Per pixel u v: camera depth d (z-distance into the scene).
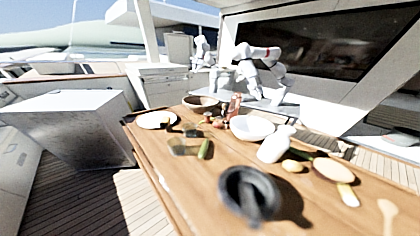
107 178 1.118
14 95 1.391
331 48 6.387
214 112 1.048
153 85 1.693
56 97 0.884
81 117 0.769
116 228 0.815
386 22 2.095
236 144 0.694
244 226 0.369
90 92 1.007
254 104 1.247
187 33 4.040
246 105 1.228
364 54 4.769
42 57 3.023
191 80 2.012
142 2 1.658
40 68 2.765
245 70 0.641
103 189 1.031
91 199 0.961
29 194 0.973
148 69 1.529
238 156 0.614
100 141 0.933
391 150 1.634
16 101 1.332
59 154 0.967
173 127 0.814
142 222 0.848
